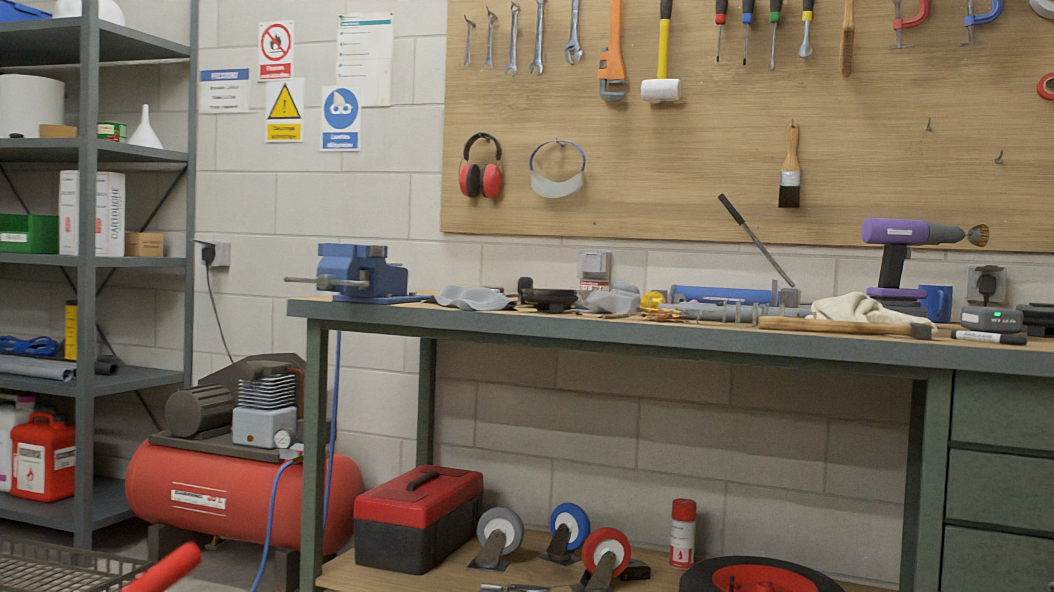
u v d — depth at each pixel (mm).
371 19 2782
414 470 2537
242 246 2998
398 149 2764
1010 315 1720
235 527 2611
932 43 2179
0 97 2841
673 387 2468
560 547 2341
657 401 2487
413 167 2746
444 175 2684
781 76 2313
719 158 2379
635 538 2524
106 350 3240
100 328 3247
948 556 1631
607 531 2138
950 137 2171
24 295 3385
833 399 2313
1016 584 1592
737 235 2369
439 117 2707
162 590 1127
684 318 1912
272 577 2700
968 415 1611
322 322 2125
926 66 2186
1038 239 2109
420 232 2745
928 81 2185
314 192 2884
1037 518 1576
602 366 2543
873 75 2231
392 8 2754
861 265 2276
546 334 1852
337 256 1925
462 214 2667
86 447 2685
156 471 2707
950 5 2161
